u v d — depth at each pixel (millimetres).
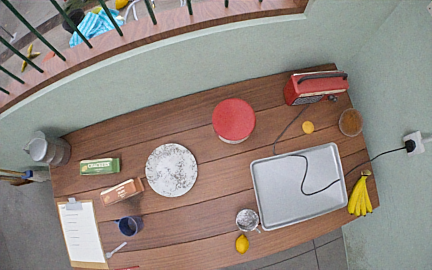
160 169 874
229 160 884
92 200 845
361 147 889
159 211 865
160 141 902
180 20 569
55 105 664
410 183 732
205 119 919
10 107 560
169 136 906
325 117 919
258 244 813
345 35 750
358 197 807
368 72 893
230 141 849
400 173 800
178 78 798
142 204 848
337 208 813
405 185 768
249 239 818
